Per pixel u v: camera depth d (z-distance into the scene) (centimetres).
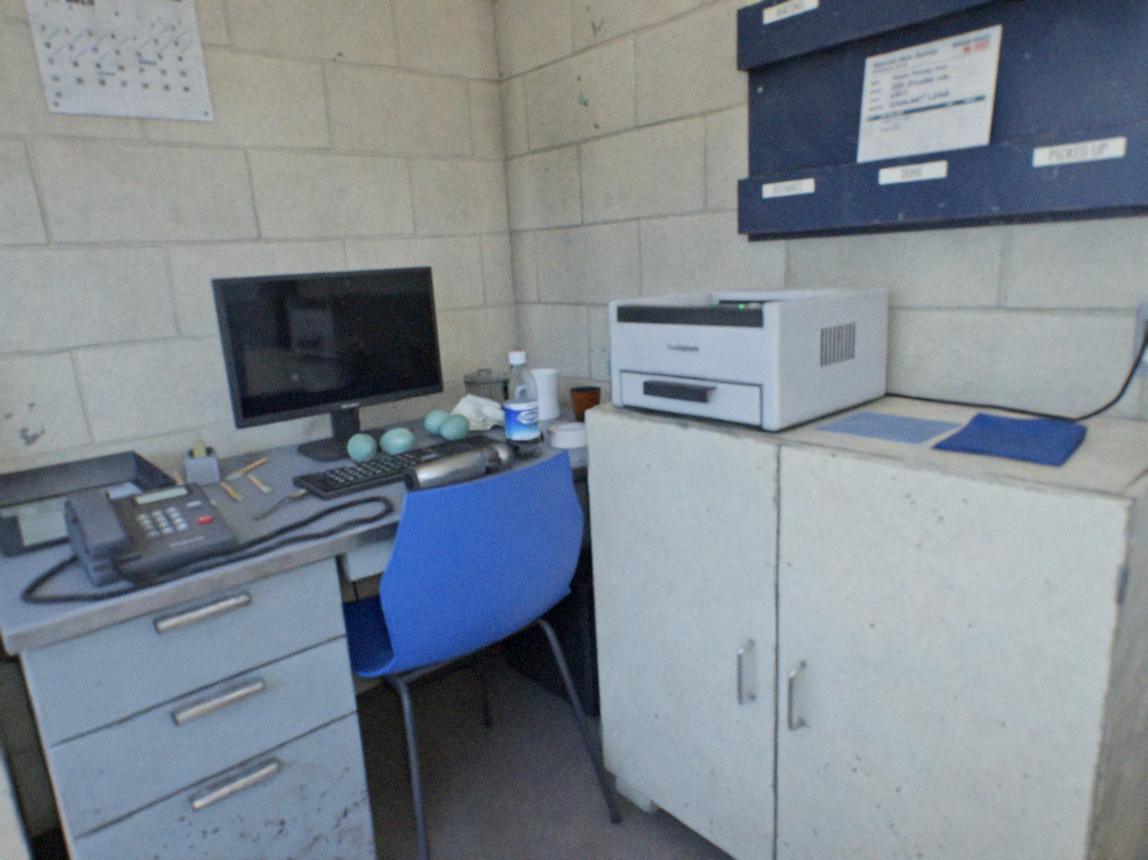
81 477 148.6
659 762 145.2
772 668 119.0
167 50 155.0
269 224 173.4
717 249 162.8
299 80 173.4
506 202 215.3
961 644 94.8
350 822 127.4
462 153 203.7
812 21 132.4
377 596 161.2
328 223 182.4
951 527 92.8
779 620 116.1
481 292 214.0
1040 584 86.3
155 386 162.7
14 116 140.9
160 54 154.3
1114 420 110.9
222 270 168.2
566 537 138.9
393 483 142.4
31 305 146.5
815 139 140.5
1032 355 120.4
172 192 159.6
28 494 143.3
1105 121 107.0
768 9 138.3
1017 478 88.1
